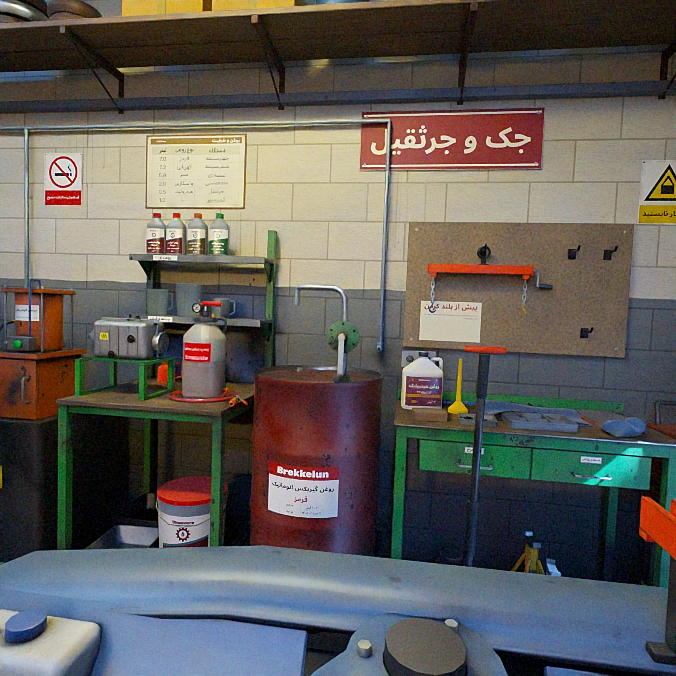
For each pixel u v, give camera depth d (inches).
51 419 82.51
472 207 92.91
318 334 98.89
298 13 78.91
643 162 87.72
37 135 106.40
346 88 95.46
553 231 90.05
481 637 21.72
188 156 101.00
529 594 23.56
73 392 89.94
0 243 109.21
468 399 94.42
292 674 22.00
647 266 88.66
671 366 88.90
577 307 90.08
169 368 87.49
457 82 92.16
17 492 80.77
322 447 73.01
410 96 91.74
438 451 75.45
